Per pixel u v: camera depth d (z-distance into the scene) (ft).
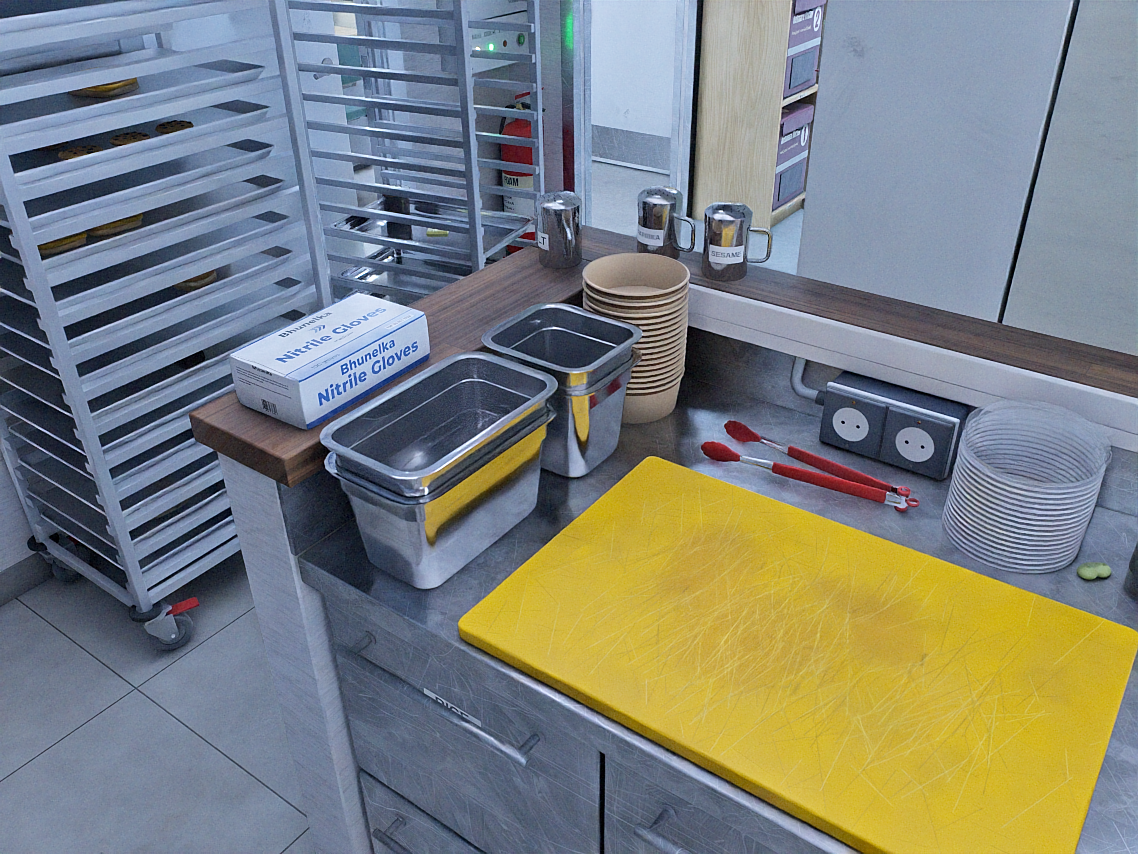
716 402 4.801
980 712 3.024
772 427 4.594
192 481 7.338
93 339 6.373
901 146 6.903
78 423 6.336
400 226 9.565
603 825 3.537
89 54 7.257
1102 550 3.785
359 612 3.717
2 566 7.928
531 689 3.235
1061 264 6.611
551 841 3.754
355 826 4.793
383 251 10.079
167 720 6.947
